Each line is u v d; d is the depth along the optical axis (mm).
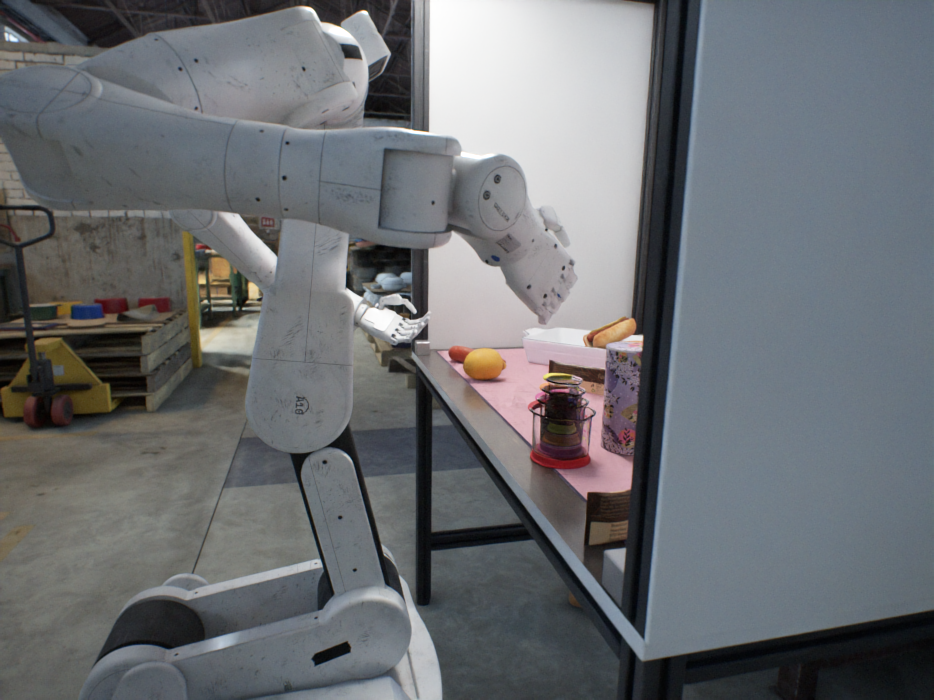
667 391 431
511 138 1607
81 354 3482
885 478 494
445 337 1674
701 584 469
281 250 856
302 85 611
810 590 499
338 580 971
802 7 391
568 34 1587
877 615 534
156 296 4444
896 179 437
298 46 610
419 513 1707
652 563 458
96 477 2643
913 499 507
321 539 949
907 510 508
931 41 421
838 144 419
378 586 991
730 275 419
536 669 1518
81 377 3408
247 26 582
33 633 1613
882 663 1557
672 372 424
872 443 483
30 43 4095
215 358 5172
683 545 457
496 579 1915
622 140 1683
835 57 405
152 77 520
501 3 1531
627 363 851
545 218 676
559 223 713
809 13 393
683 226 406
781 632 509
